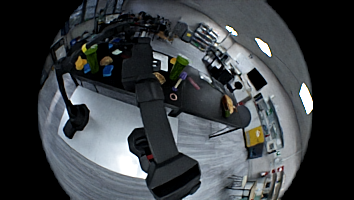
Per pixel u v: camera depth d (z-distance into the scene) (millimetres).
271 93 1643
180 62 490
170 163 102
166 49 2506
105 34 140
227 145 1645
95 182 344
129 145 409
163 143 114
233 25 1662
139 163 389
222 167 1281
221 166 1284
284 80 761
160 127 120
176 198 87
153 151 102
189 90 683
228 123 762
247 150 2074
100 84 380
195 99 664
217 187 988
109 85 389
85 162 409
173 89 591
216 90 947
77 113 243
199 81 841
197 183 115
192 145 1264
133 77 120
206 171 1114
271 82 1617
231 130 1070
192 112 599
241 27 1288
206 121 1666
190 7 2349
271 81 1612
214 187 974
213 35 3628
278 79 1216
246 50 2890
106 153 317
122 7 1591
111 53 496
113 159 324
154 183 80
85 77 304
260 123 1715
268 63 1451
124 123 462
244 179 826
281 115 1082
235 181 1134
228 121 768
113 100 485
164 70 662
